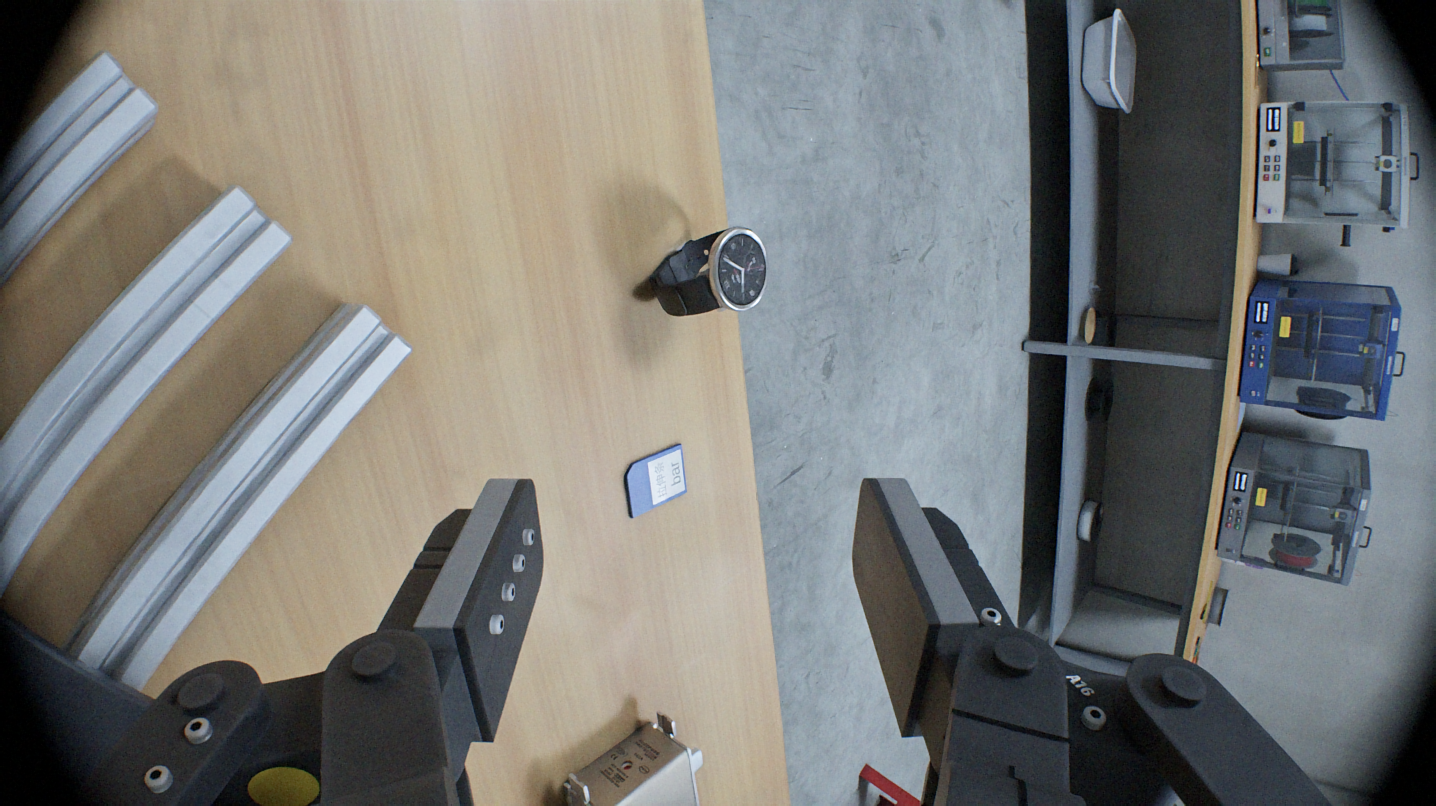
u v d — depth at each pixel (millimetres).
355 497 202
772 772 392
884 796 2311
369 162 191
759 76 1392
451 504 226
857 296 1769
